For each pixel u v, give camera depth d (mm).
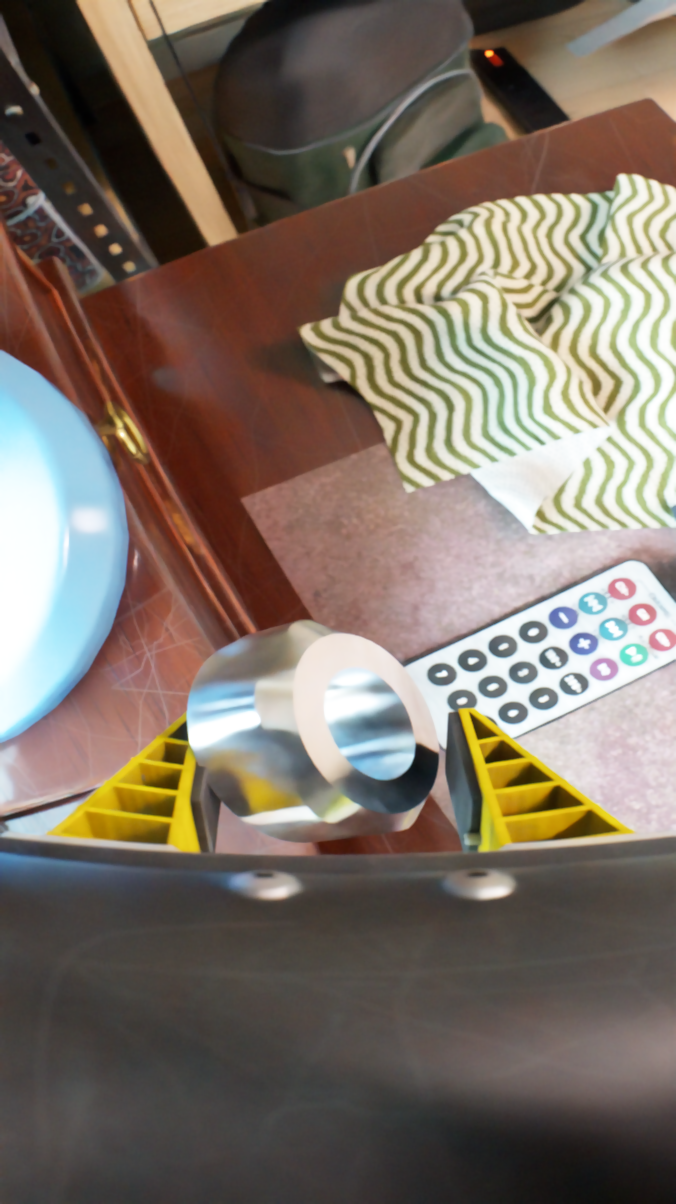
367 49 909
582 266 441
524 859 102
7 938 57
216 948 60
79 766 217
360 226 453
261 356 427
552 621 368
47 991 52
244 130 971
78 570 218
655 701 363
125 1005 52
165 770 148
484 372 392
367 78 939
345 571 386
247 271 444
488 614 379
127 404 357
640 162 467
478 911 68
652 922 66
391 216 455
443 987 58
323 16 876
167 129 827
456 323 386
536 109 1394
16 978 53
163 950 59
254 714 148
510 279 418
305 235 452
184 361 426
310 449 409
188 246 1344
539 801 148
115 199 940
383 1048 52
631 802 346
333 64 893
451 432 401
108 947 58
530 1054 52
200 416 416
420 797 164
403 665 363
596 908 69
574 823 140
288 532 393
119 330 433
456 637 375
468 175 464
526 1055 52
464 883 73
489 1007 56
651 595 372
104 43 683
